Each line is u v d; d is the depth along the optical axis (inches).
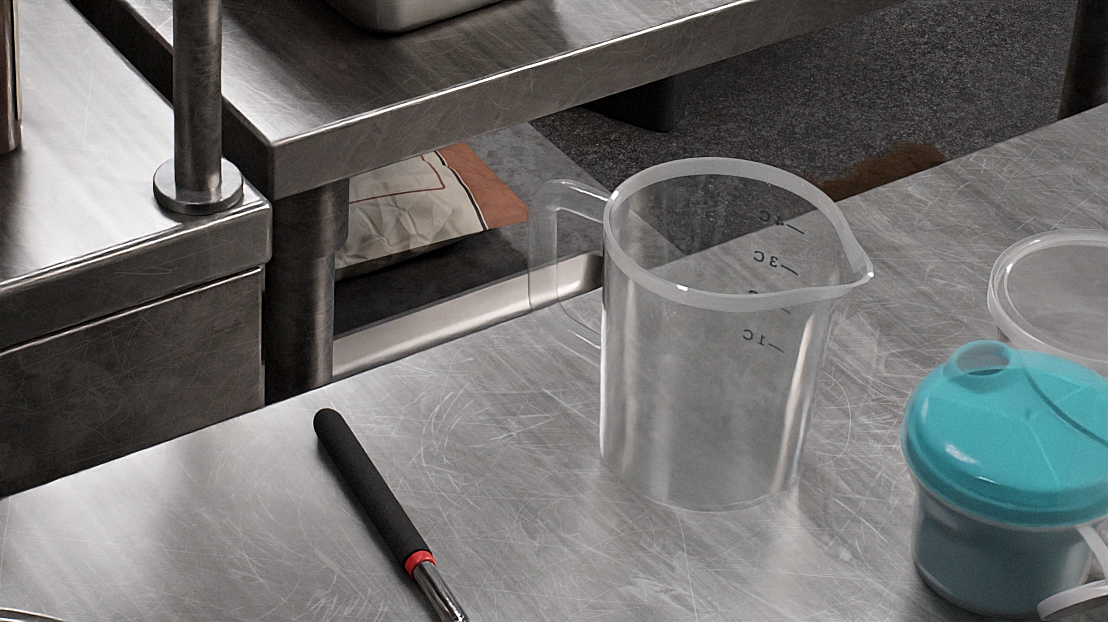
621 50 65.82
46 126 60.86
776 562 52.52
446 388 56.48
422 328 93.78
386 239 98.33
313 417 55.39
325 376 66.79
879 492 54.47
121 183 59.18
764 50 135.02
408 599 51.01
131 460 53.85
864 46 135.93
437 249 101.51
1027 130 130.28
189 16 56.49
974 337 59.04
